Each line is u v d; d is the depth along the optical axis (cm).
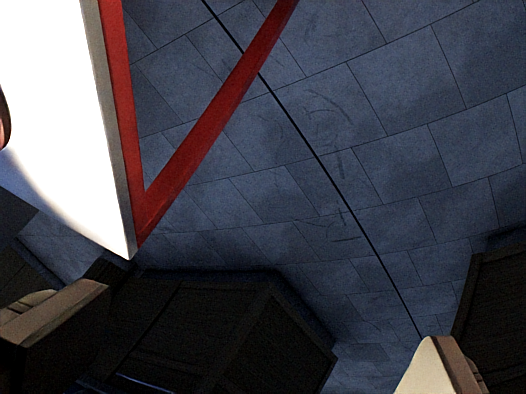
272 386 178.1
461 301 98.5
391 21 107.5
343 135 138.4
